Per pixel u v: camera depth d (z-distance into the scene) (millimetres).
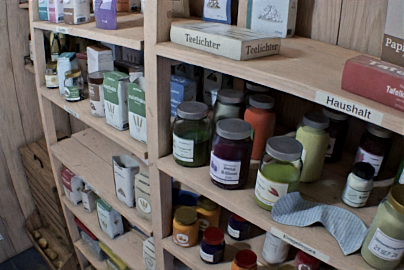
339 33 757
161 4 627
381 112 390
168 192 872
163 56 687
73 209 1429
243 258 758
